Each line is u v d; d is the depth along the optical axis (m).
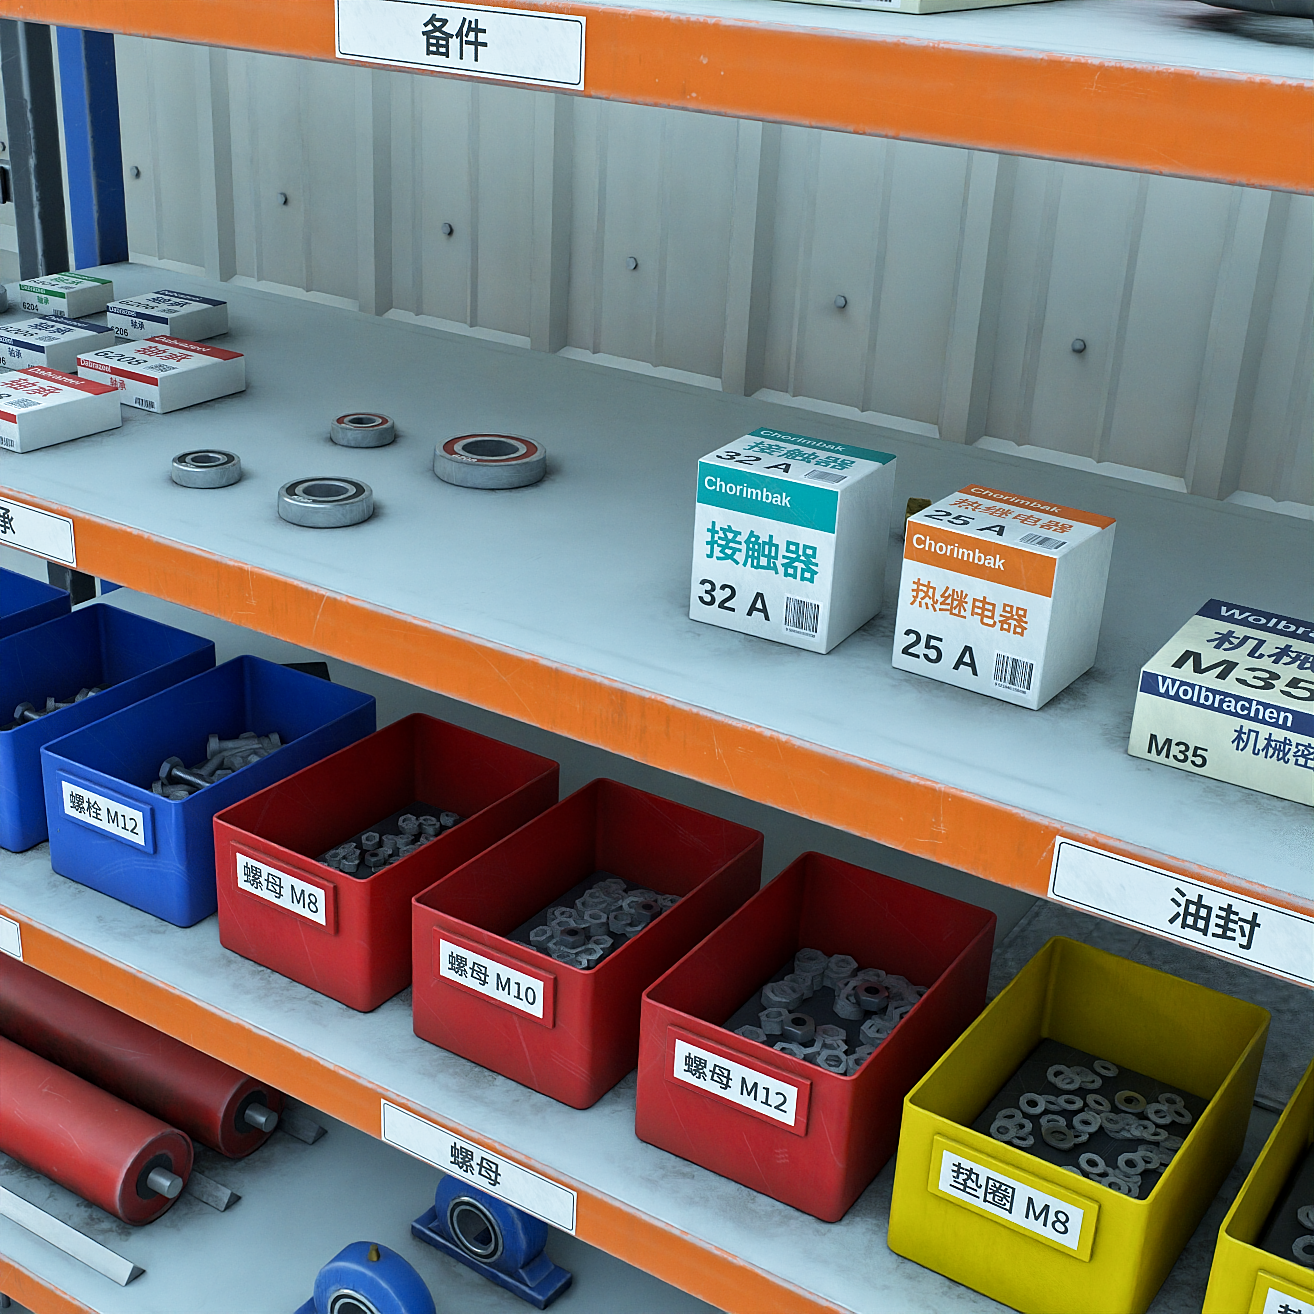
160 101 2.040
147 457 1.327
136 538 1.196
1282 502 1.502
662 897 1.396
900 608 1.033
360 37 0.968
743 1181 1.162
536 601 1.114
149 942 1.385
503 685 1.061
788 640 1.069
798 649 1.066
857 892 1.326
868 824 0.952
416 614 1.087
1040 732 0.981
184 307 1.618
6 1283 1.605
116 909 1.424
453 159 1.848
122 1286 1.569
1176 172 0.763
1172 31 0.891
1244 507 1.341
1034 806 0.904
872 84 0.823
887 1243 1.118
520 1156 1.184
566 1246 1.638
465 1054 1.267
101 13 1.065
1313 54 0.815
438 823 1.487
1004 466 1.404
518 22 0.913
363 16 0.963
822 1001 1.297
